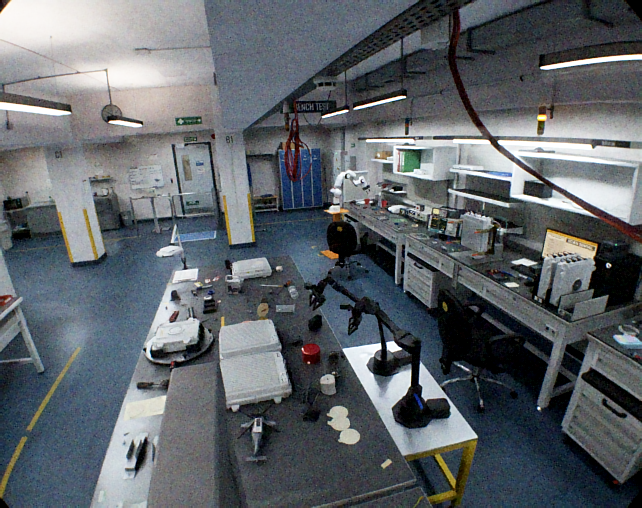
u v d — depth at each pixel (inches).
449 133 178.90
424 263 155.30
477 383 104.71
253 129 374.10
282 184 383.59
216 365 11.10
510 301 106.15
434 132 192.17
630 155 91.11
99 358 133.32
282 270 129.07
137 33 110.19
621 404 67.61
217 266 136.28
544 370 115.00
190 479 7.10
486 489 75.50
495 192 149.04
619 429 67.98
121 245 291.84
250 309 100.31
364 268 206.97
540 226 127.25
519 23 99.26
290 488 46.95
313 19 26.82
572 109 107.93
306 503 44.62
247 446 54.43
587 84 95.17
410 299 173.21
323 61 43.17
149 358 76.71
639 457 62.42
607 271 86.90
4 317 105.07
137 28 105.16
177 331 80.86
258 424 55.42
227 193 253.28
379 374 81.00
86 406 106.78
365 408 61.67
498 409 100.04
